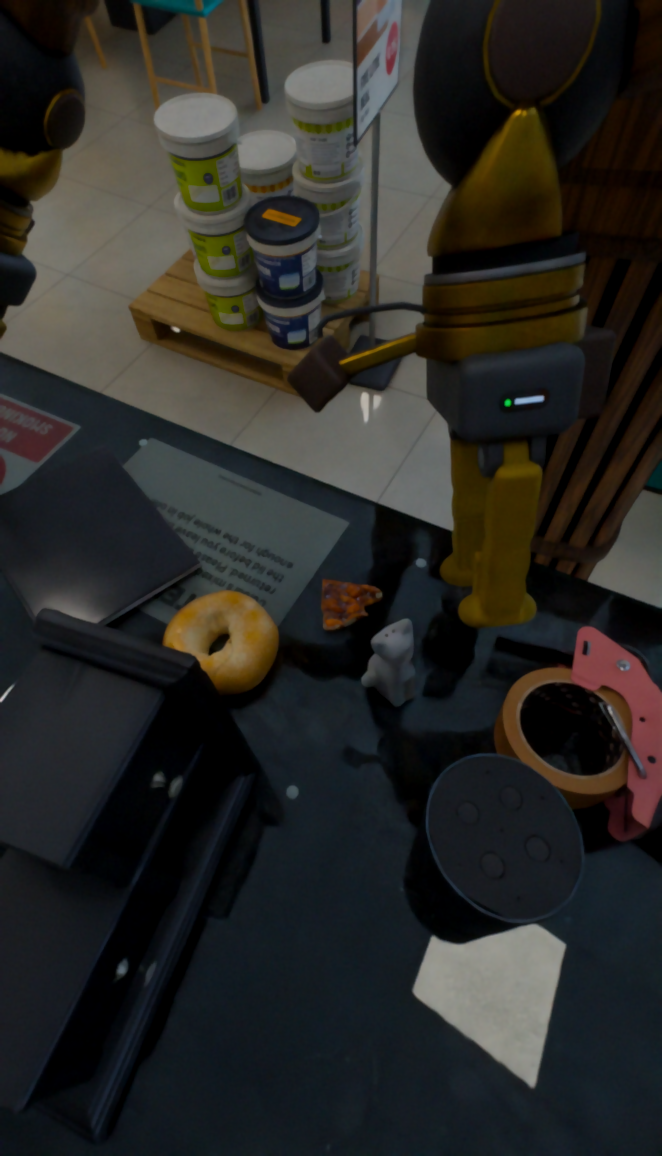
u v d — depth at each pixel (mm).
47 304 2697
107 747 346
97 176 3227
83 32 4050
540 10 203
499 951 473
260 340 2276
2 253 424
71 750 347
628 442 806
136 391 2380
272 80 3653
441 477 2048
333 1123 434
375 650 487
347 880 502
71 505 712
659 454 826
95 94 3662
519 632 609
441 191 2973
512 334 243
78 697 364
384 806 529
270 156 2135
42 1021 366
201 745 441
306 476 733
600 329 268
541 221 228
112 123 3494
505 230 230
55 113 386
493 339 245
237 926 491
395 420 2209
